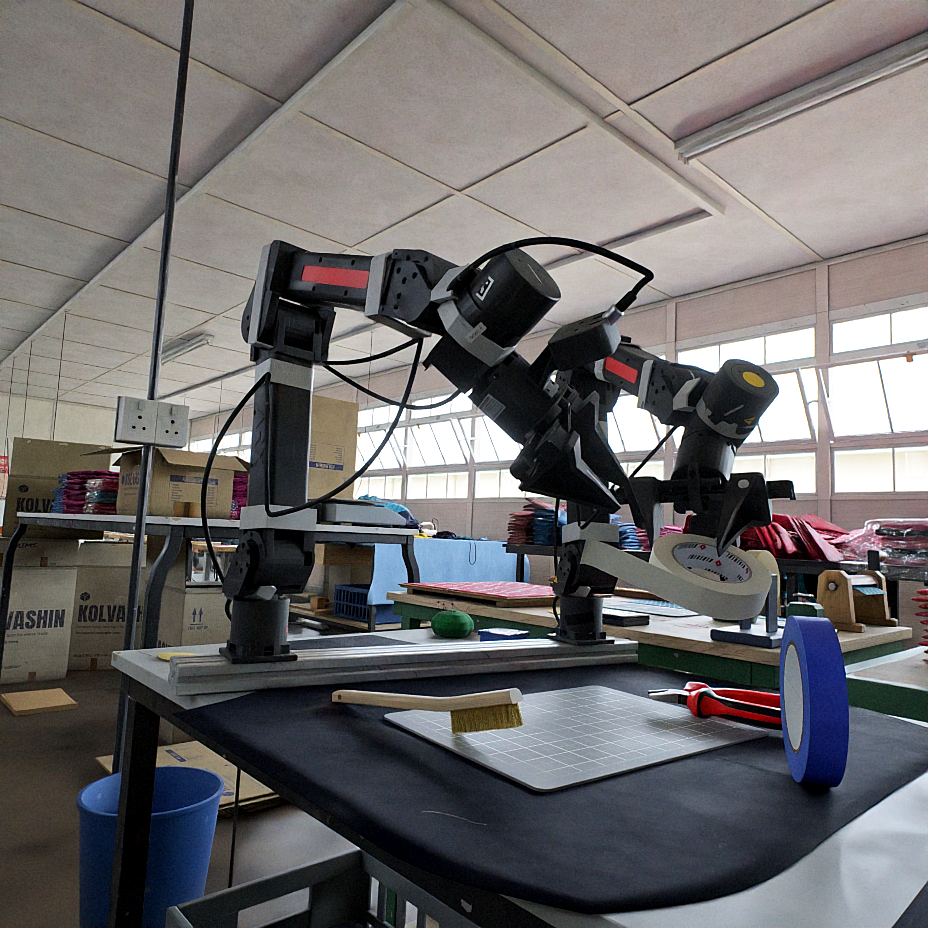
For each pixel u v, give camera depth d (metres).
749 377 0.685
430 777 0.490
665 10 2.650
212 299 6.306
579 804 0.452
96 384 10.549
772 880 0.362
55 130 3.665
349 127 3.515
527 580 5.709
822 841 0.413
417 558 5.007
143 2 2.732
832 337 4.764
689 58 2.905
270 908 1.679
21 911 1.617
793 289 4.999
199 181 4.132
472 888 0.400
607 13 2.679
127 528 2.346
